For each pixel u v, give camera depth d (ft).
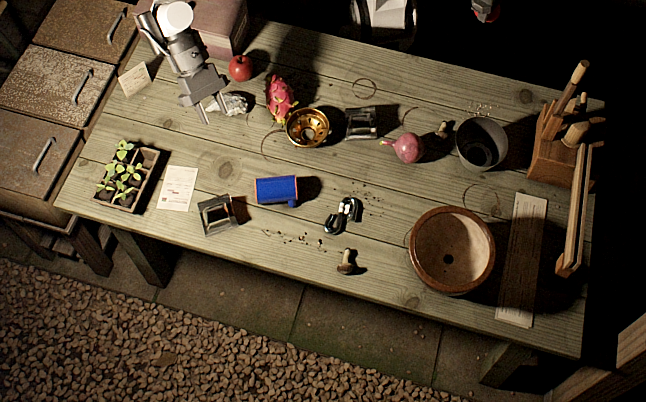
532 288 5.612
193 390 7.459
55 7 7.254
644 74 9.634
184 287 7.994
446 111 6.470
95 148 6.211
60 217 6.599
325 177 6.101
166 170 6.111
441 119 6.425
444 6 10.204
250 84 6.589
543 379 7.544
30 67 6.861
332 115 6.428
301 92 6.552
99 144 6.233
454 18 10.093
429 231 5.715
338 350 7.656
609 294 8.034
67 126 6.618
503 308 5.525
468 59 9.723
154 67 6.672
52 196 6.367
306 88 6.572
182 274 8.073
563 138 5.862
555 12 10.180
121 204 5.830
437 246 5.681
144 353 7.665
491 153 6.246
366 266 5.692
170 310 7.912
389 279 5.639
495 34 9.959
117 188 5.912
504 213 5.953
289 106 6.264
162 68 6.667
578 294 5.602
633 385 5.663
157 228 5.832
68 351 7.623
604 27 10.050
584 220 5.373
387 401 7.396
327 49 6.815
